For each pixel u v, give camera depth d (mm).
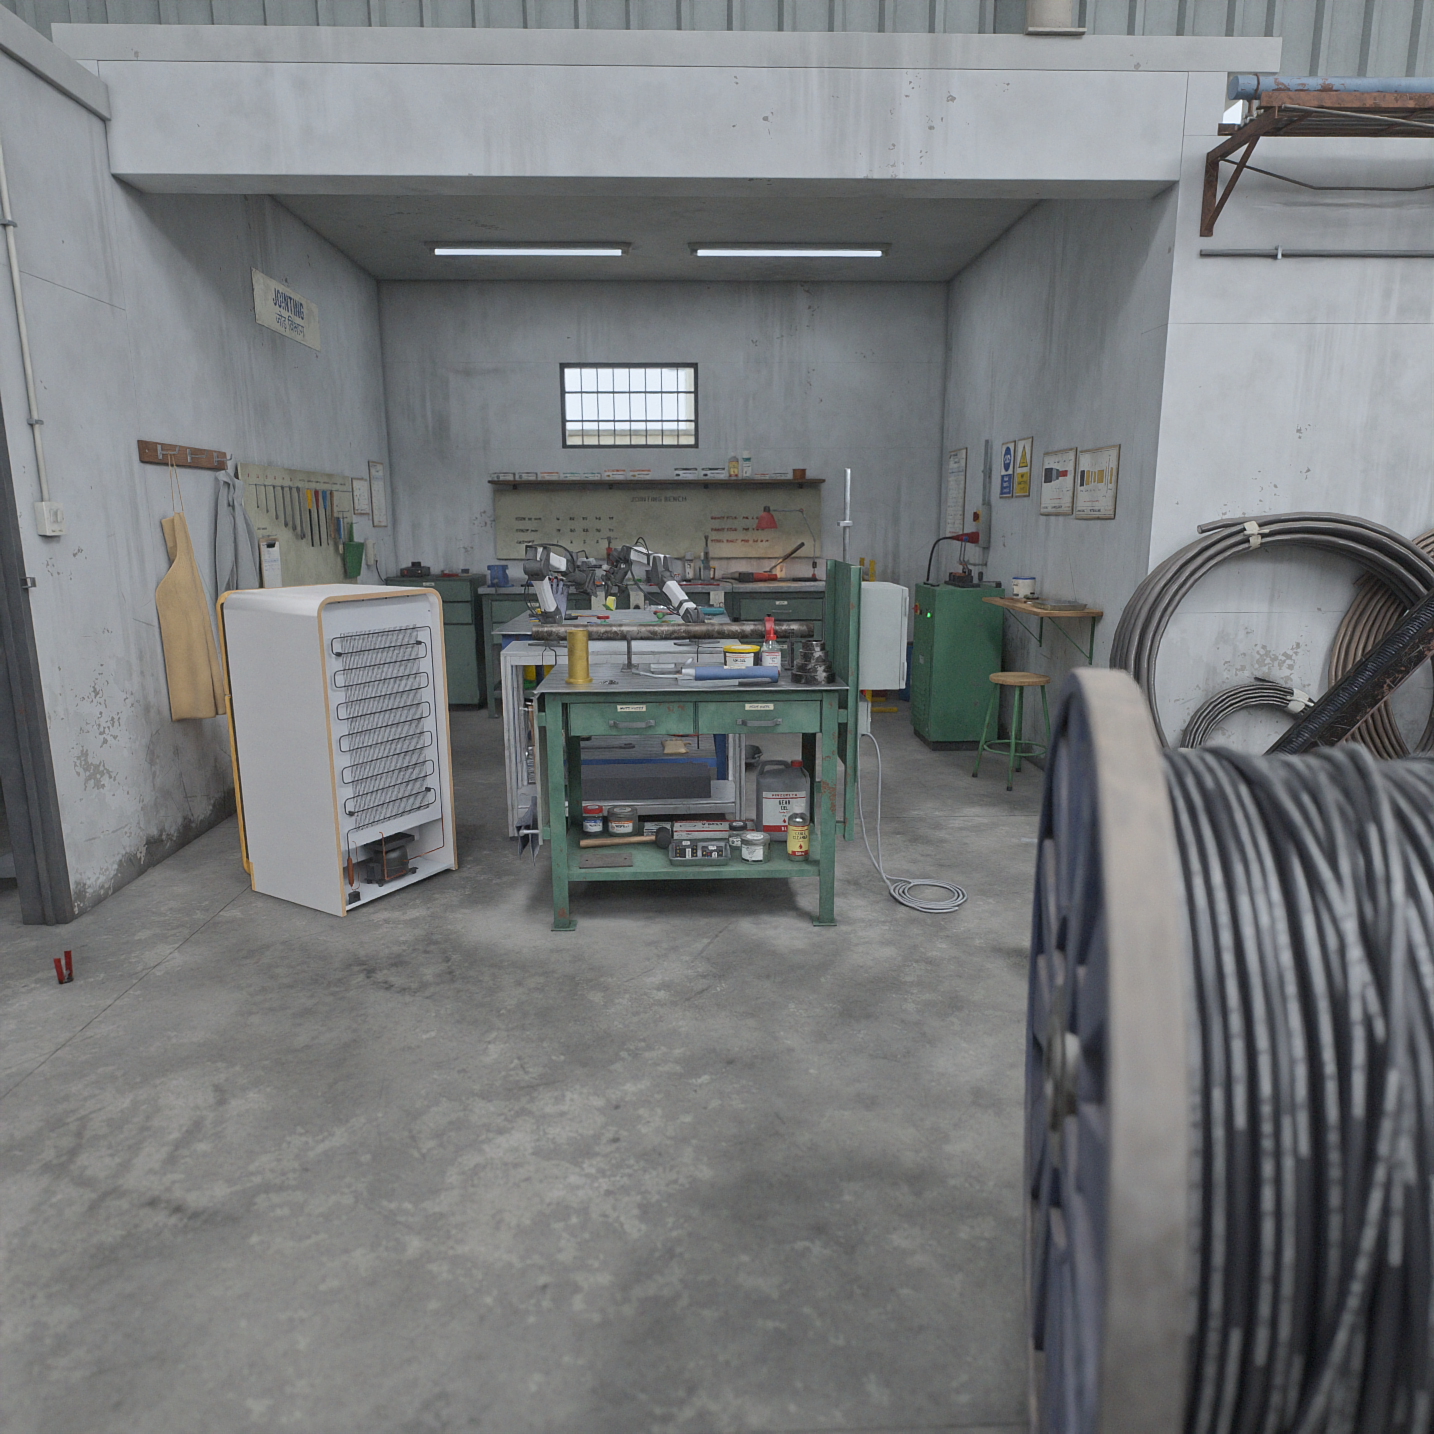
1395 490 4023
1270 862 1050
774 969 2972
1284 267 3836
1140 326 4095
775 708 3149
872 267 6564
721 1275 1773
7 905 3496
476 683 6896
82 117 3463
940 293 6984
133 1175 2052
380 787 3516
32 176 3191
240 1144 2152
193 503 4222
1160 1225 827
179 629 4000
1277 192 3781
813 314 6982
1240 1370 917
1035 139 3714
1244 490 4001
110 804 3585
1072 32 3632
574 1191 1996
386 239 5850
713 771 5292
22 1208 1955
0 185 3025
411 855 3931
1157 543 4031
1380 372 3928
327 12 3764
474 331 6925
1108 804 1002
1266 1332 898
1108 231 4388
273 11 3754
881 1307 1700
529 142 3656
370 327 6680
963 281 6621
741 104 3656
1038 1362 1569
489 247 5919
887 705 7118
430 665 3666
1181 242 3805
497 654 7379
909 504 7267
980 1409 1505
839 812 4547
